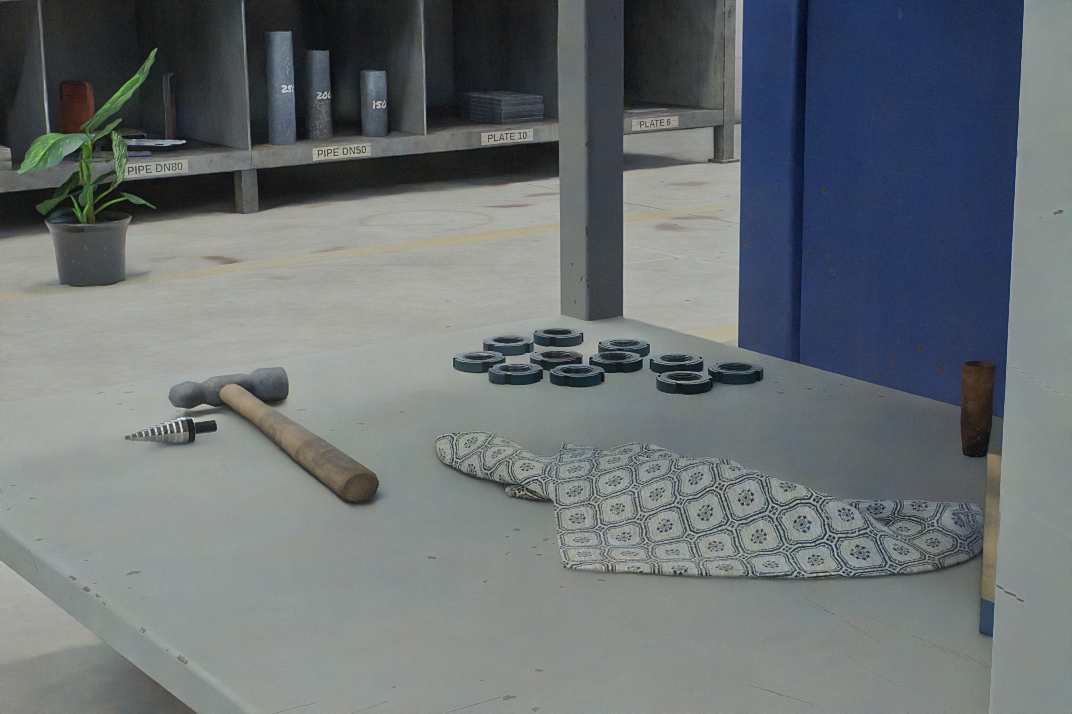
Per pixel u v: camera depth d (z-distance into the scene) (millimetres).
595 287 1939
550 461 1368
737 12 5696
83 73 4437
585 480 1301
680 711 986
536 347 1825
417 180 4617
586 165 1904
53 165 3169
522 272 3402
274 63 4137
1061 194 500
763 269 1868
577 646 1075
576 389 1661
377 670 1044
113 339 2893
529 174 4702
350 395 1649
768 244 1856
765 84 1826
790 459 1440
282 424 1467
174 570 1209
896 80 1697
